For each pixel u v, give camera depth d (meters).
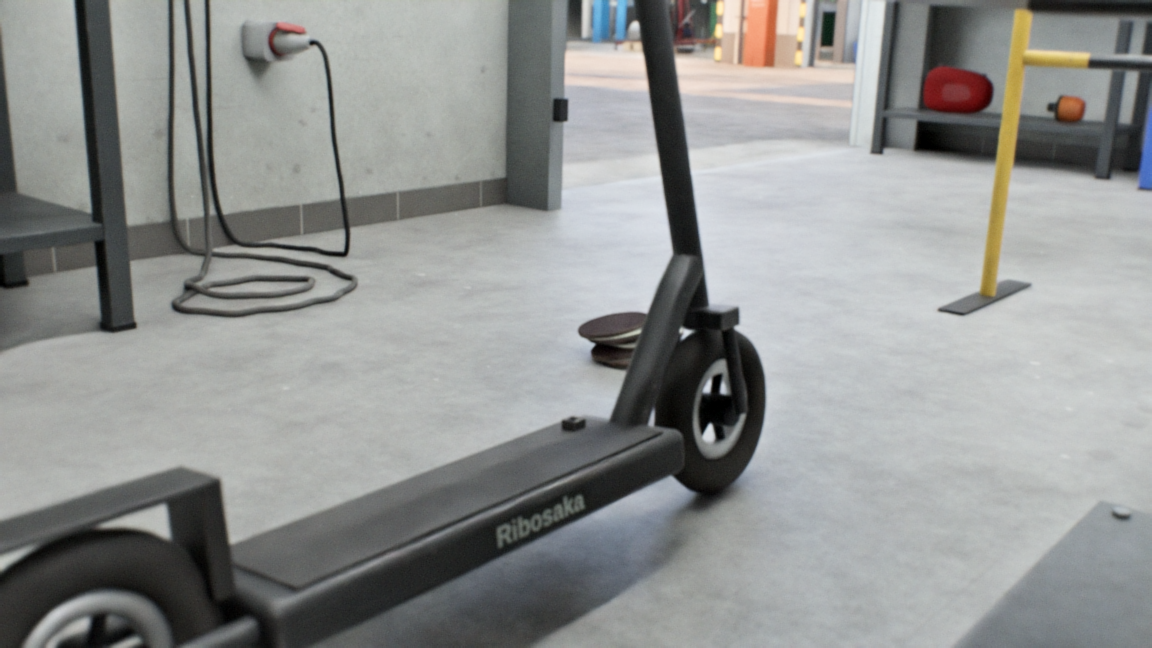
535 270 2.607
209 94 2.633
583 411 1.689
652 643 1.068
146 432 1.558
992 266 2.429
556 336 2.078
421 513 1.012
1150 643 1.070
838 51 16.261
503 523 1.022
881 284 2.564
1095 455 1.569
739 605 1.142
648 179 4.116
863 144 5.426
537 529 1.057
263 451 1.503
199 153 2.434
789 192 3.901
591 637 1.076
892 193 3.948
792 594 1.166
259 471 1.438
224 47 2.666
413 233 3.001
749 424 1.439
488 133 3.390
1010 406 1.763
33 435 1.535
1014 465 1.525
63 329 2.036
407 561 0.938
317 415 1.642
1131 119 4.716
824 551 1.263
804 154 5.030
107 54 1.909
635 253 2.825
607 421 1.279
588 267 2.654
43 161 2.395
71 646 0.813
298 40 2.605
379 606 0.918
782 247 2.951
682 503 1.379
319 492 1.381
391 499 1.054
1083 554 1.249
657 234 3.080
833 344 2.076
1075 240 3.169
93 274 2.454
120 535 0.810
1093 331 2.215
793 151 5.133
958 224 3.369
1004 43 5.087
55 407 1.643
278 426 1.594
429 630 1.080
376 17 2.987
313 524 1.001
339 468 1.455
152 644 0.840
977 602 1.159
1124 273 2.755
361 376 1.822
